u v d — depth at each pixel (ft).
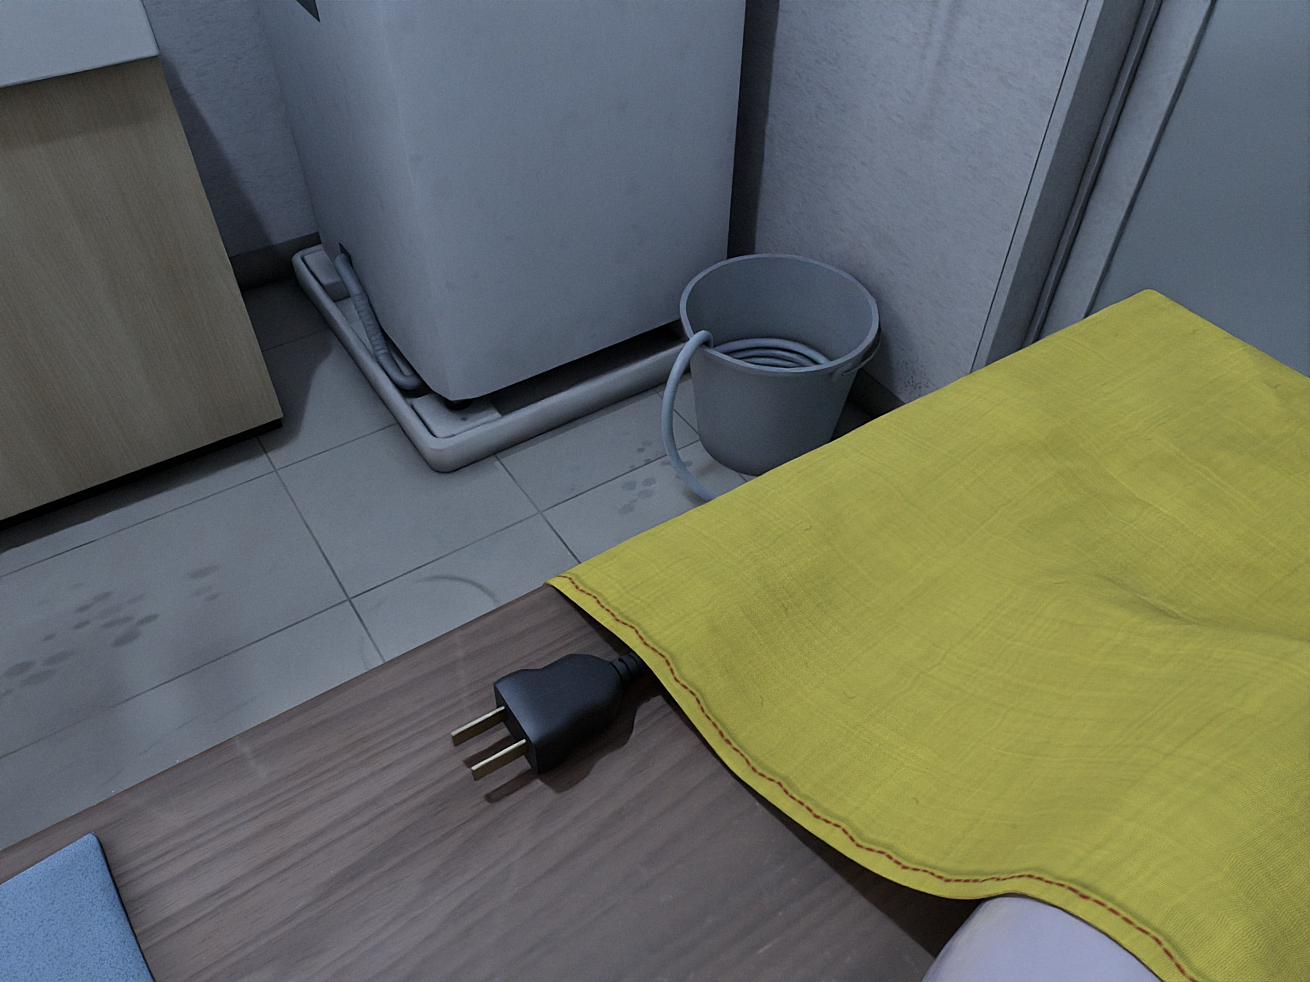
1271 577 1.078
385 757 0.940
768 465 5.035
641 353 5.760
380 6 3.651
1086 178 4.042
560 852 0.878
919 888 0.768
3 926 0.817
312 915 0.839
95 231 4.013
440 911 0.842
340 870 0.866
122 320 4.296
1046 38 3.672
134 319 4.322
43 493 4.590
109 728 4.094
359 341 5.554
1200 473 1.178
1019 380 1.295
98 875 0.846
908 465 1.185
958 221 4.374
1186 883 0.632
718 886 0.859
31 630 4.426
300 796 0.913
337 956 0.817
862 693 0.971
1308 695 0.775
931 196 4.450
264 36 5.376
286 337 5.889
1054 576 1.036
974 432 1.218
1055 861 0.680
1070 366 1.335
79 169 3.844
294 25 4.510
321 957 0.816
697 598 1.025
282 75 5.063
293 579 4.637
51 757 4.003
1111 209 4.058
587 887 0.857
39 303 4.065
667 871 0.868
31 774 3.952
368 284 5.303
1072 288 4.370
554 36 4.051
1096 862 0.661
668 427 4.593
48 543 4.774
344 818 0.898
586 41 4.146
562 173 4.483
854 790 0.882
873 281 5.003
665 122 4.630
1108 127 3.874
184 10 5.095
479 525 4.880
